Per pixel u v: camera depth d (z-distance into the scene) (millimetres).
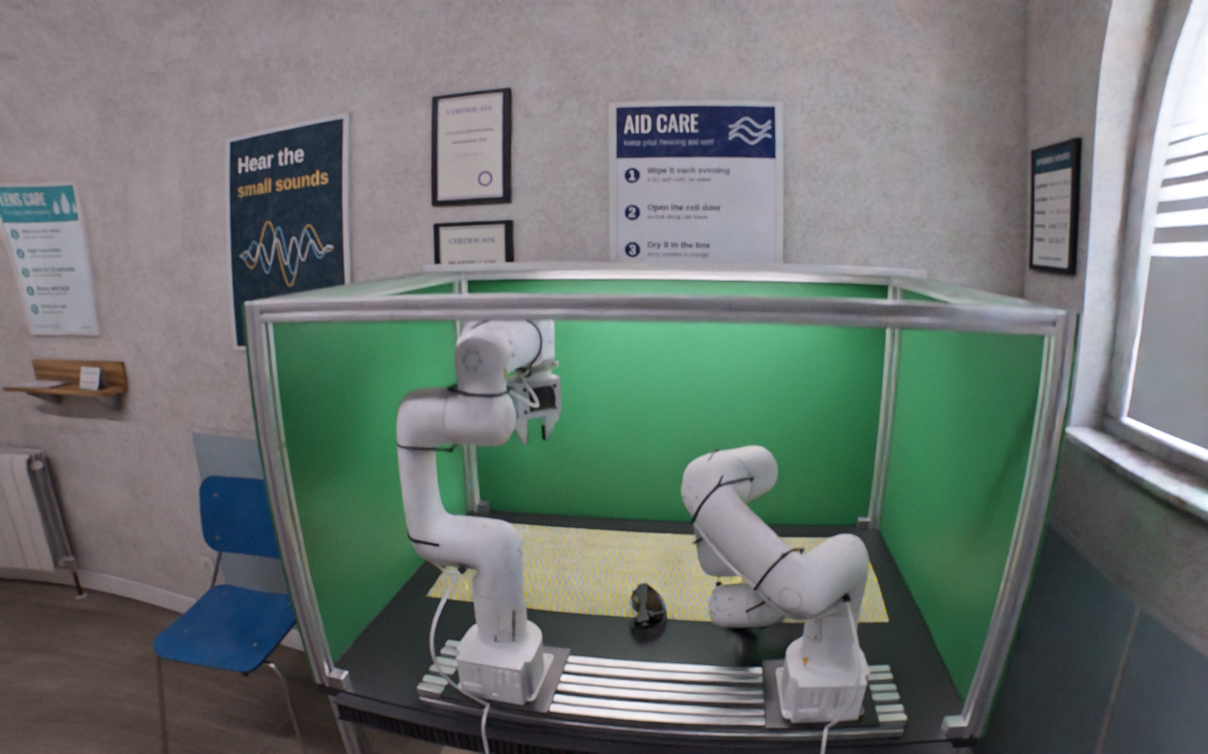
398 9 1586
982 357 967
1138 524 939
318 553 1011
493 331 859
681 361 1595
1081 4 1107
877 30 1401
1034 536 722
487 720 918
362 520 1172
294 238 1775
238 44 1685
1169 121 1006
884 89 1435
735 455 932
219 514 1754
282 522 895
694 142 1538
